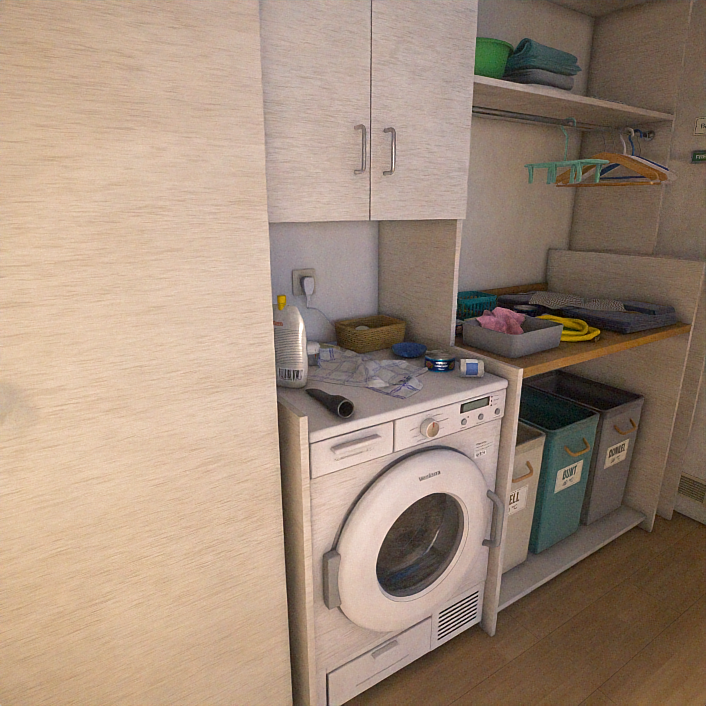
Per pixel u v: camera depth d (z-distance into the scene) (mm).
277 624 1088
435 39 1174
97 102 680
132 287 763
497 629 1545
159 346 806
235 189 812
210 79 751
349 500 1108
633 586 1716
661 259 1805
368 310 1750
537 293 2037
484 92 1409
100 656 879
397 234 1605
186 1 708
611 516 1997
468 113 1281
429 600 1281
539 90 1423
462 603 1454
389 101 1148
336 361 1438
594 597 1669
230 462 928
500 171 1933
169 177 753
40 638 813
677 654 1448
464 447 1281
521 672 1400
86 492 798
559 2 1860
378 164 1173
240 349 885
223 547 964
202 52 736
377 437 1071
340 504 1096
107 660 888
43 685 835
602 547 1916
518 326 1539
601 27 1997
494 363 1336
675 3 1761
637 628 1542
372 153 1157
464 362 1294
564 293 2061
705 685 1351
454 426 1228
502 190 1964
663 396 1874
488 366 1356
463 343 1509
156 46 702
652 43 1847
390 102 1150
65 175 681
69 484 781
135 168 725
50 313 711
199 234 798
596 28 2014
